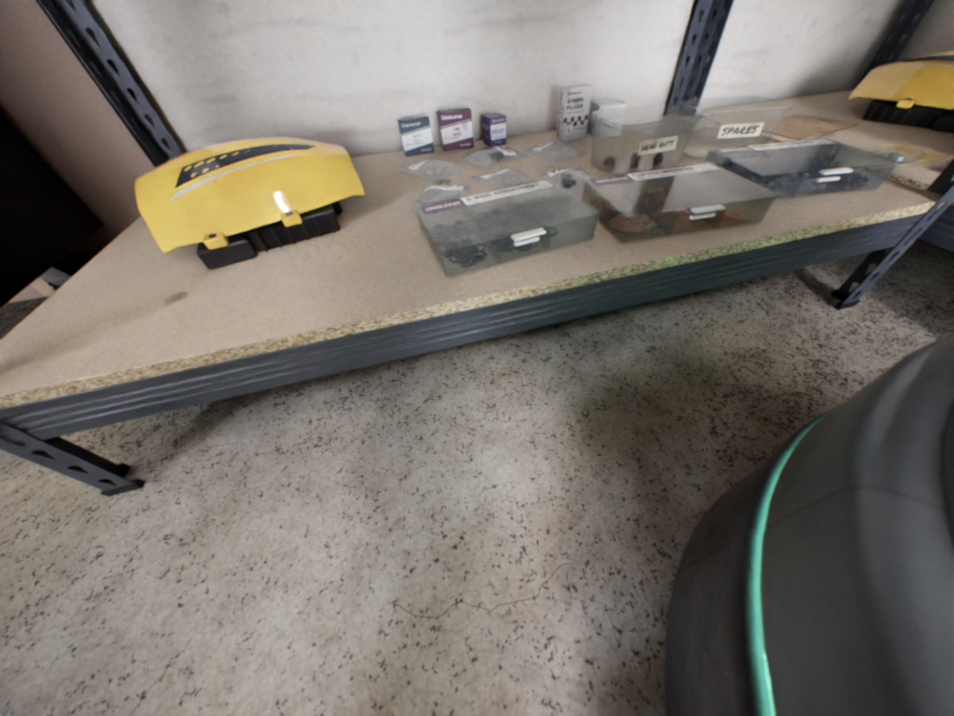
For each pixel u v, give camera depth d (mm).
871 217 436
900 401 168
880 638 114
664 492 385
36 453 353
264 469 431
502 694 279
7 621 332
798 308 593
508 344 567
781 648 152
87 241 700
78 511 405
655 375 505
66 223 603
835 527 145
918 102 659
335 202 505
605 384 498
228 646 310
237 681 293
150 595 341
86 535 385
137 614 330
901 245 497
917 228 477
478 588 331
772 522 193
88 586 349
